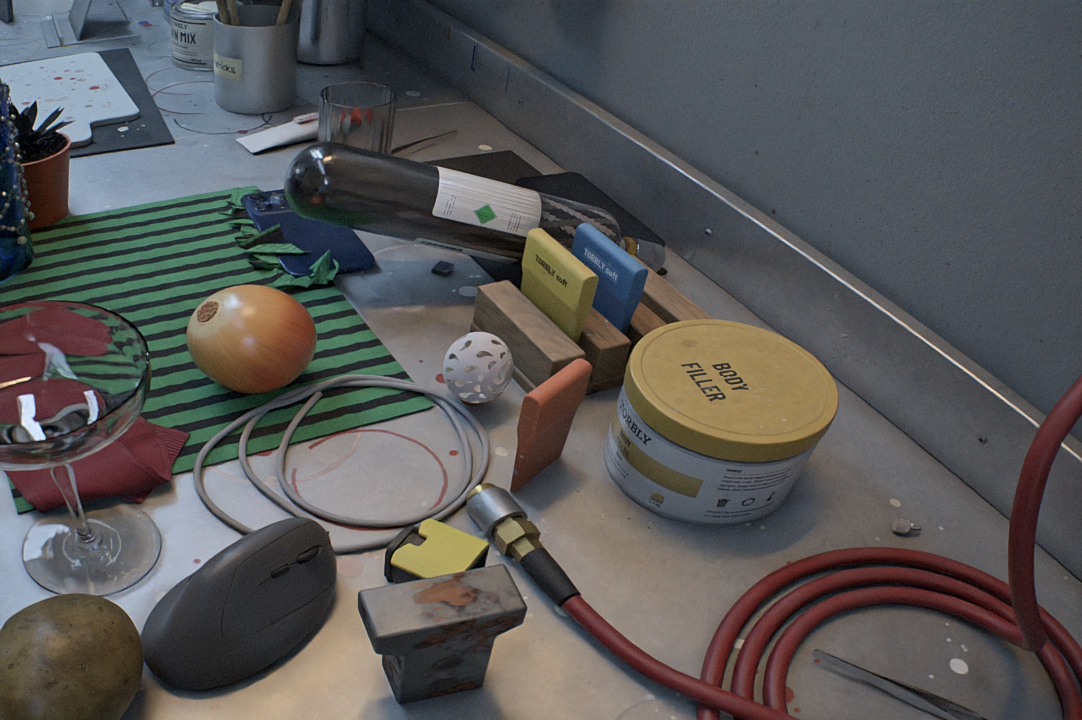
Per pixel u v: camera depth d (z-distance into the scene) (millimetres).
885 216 671
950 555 581
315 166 649
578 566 542
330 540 533
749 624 520
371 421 616
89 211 783
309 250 758
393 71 1117
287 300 596
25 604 461
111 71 1031
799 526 589
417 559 477
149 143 890
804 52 684
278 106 982
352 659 470
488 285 680
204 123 946
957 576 559
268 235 758
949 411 635
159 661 428
